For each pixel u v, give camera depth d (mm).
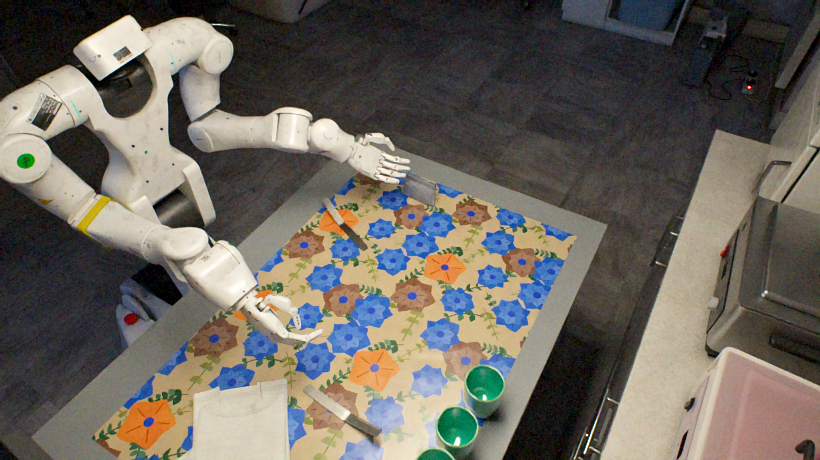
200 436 1058
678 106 3332
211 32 1206
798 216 1125
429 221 1490
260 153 2986
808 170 1176
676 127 3180
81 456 1045
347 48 3808
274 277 1350
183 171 1316
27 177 977
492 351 1209
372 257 1398
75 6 4231
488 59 3715
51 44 3811
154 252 1074
